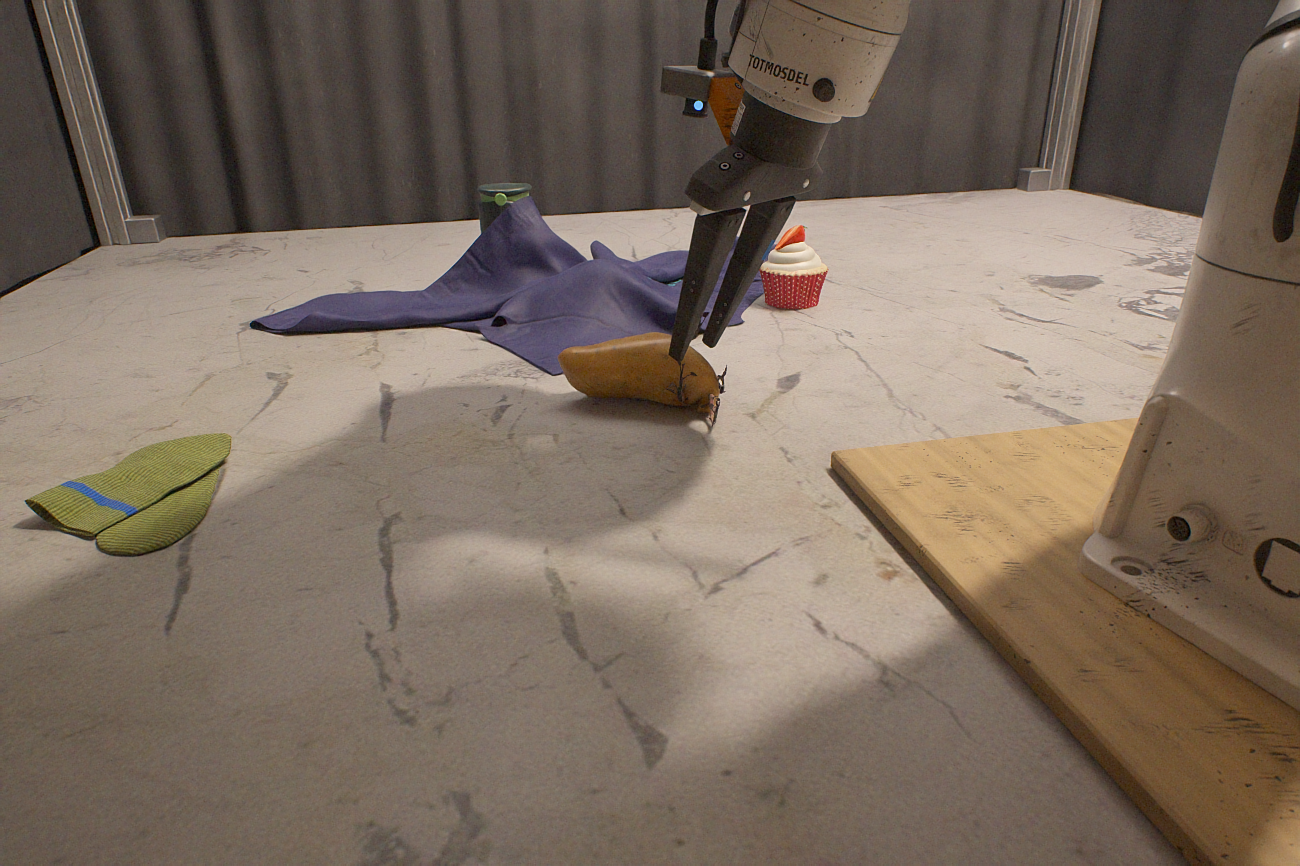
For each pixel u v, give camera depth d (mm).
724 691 346
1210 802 275
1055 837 278
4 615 406
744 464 536
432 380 690
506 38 1298
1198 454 357
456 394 660
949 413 602
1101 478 481
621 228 1277
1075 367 681
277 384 691
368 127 1302
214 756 320
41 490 527
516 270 898
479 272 898
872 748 316
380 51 1264
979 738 319
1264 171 326
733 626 385
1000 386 647
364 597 413
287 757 319
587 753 317
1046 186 1501
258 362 743
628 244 1168
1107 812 287
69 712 344
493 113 1334
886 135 1467
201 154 1274
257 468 548
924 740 319
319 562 443
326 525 478
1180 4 1260
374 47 1259
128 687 357
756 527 464
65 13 1129
